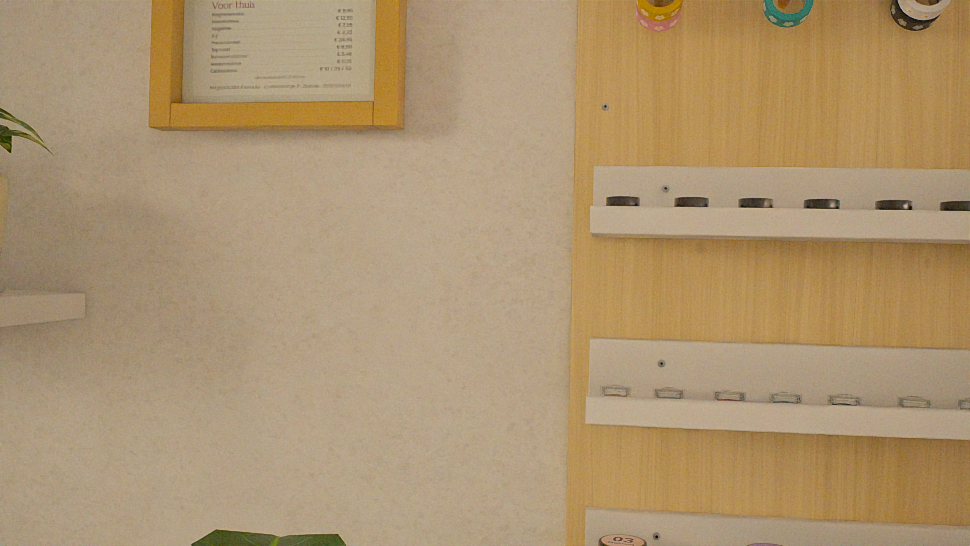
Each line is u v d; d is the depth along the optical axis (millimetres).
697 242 850
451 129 898
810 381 823
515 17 888
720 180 834
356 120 871
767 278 840
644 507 859
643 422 765
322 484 921
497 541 893
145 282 950
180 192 943
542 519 886
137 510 953
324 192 919
